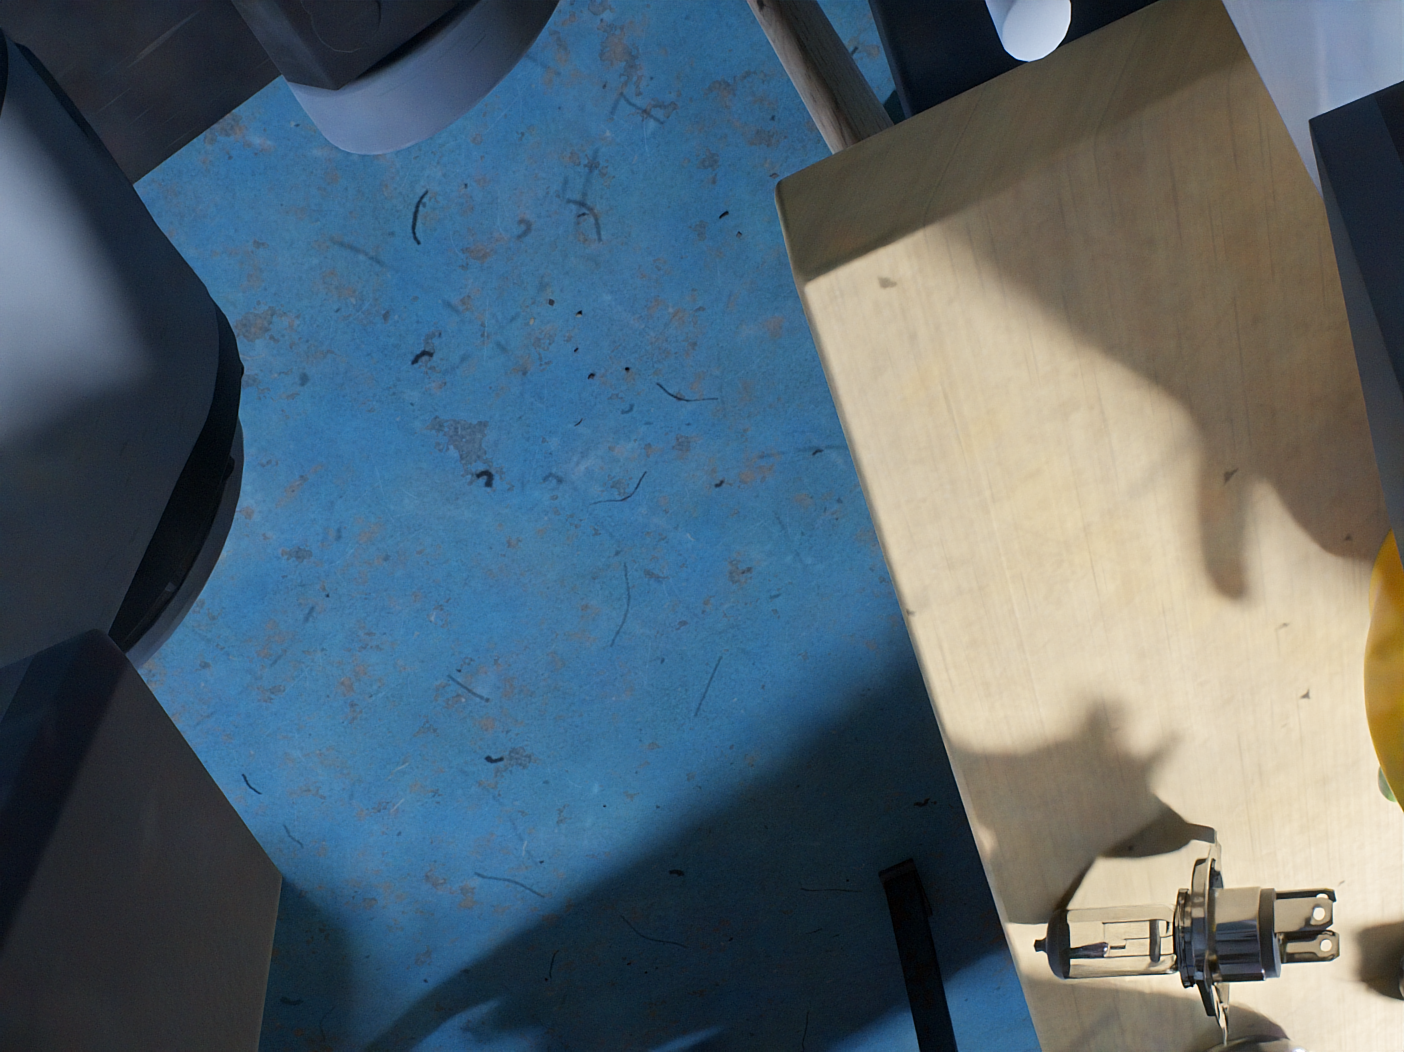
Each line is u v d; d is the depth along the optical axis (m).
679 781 1.757
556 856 1.798
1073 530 0.439
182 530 0.562
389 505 1.466
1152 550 0.449
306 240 1.292
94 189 0.541
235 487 0.601
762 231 1.359
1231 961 0.510
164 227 1.264
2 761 0.095
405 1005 1.918
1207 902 0.506
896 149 0.385
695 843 1.824
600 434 1.458
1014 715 0.481
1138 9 0.410
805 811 1.823
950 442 0.413
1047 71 0.381
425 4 0.946
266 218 1.275
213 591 1.492
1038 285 0.388
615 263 1.354
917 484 0.420
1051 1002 0.580
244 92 1.009
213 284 1.302
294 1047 1.934
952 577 0.442
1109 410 0.415
